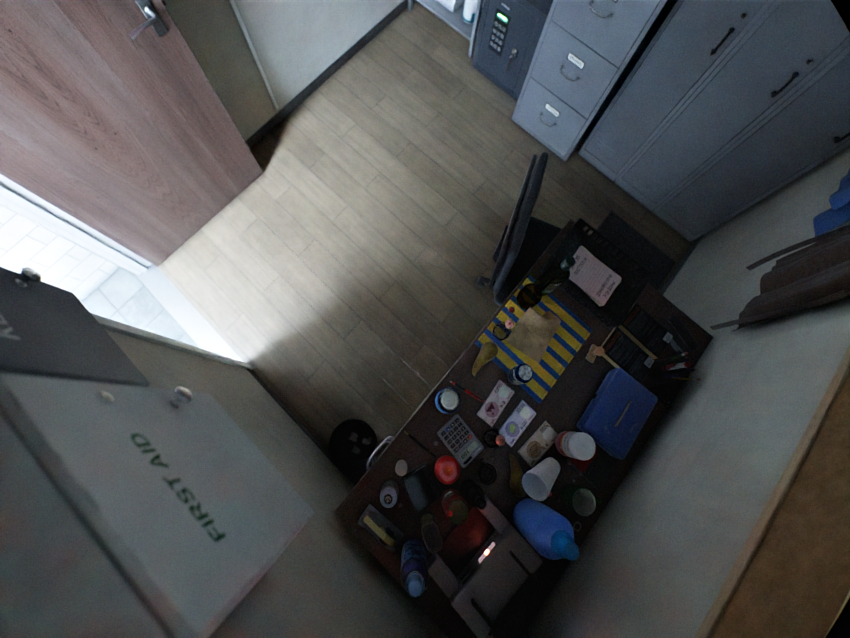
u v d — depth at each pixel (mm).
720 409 1089
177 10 1584
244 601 649
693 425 1141
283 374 2042
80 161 1497
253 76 2067
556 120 2215
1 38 1097
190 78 1609
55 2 1143
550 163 2389
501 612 1036
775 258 1387
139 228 1908
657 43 1659
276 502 680
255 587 699
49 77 1254
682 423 1192
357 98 2486
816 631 539
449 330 2115
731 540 790
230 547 478
